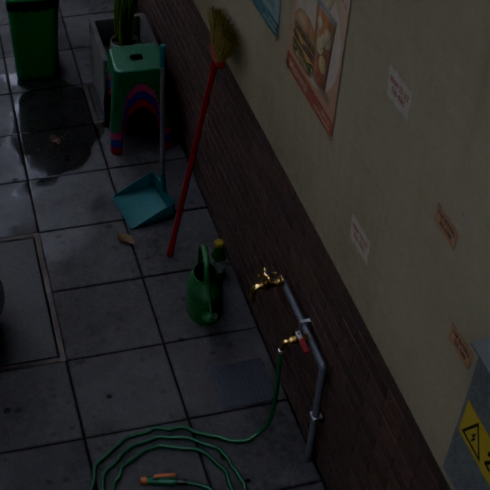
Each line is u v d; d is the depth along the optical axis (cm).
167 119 489.8
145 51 483.3
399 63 238.9
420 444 263.2
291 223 345.8
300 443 368.5
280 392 386.6
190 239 451.2
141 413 375.4
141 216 460.8
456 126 215.7
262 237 384.7
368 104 262.1
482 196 209.4
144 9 548.2
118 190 474.8
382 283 272.8
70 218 457.9
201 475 355.3
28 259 435.7
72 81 545.2
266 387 387.8
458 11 205.3
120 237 448.5
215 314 380.0
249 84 368.6
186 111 482.1
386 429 286.4
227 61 393.7
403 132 243.5
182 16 459.9
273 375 393.0
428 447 258.2
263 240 384.0
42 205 463.9
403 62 236.5
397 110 244.8
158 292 424.5
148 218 454.0
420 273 247.1
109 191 474.0
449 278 231.4
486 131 203.0
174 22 477.7
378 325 280.5
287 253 355.9
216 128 428.7
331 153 295.8
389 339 274.0
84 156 493.8
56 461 356.1
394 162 251.9
